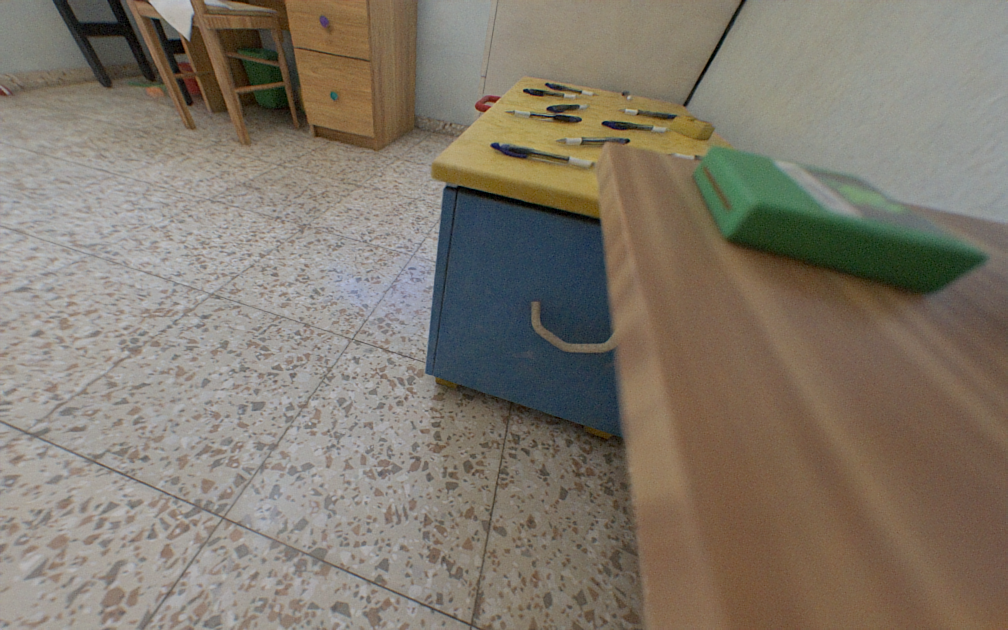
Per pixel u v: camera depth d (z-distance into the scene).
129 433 0.532
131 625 0.380
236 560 0.432
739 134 0.569
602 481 0.562
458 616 0.417
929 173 0.278
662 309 0.102
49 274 0.767
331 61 1.374
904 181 0.295
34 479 0.472
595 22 0.774
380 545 0.462
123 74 2.039
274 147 1.498
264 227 1.012
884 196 0.152
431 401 0.637
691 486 0.062
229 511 0.471
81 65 1.858
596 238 0.335
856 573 0.055
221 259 0.877
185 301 0.754
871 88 0.353
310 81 1.456
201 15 1.150
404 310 0.814
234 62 1.776
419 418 0.609
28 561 0.409
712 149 0.189
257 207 1.095
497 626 0.415
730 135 0.596
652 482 0.071
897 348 0.101
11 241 0.835
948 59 0.290
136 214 0.985
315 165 1.402
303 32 1.331
